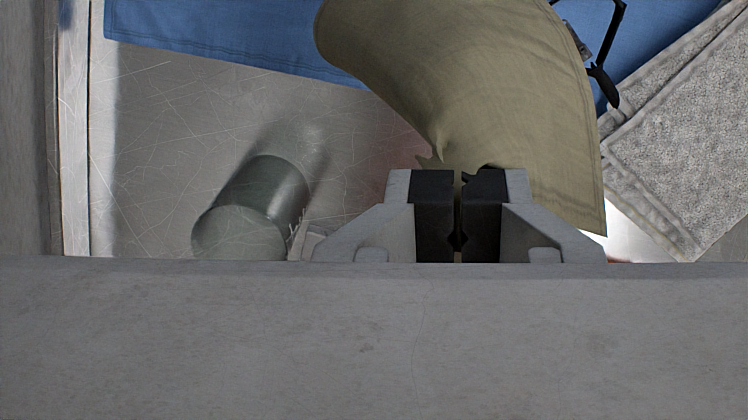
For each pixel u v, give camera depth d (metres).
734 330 0.081
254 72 0.582
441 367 0.081
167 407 0.078
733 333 0.081
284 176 0.627
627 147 0.551
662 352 0.080
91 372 0.084
